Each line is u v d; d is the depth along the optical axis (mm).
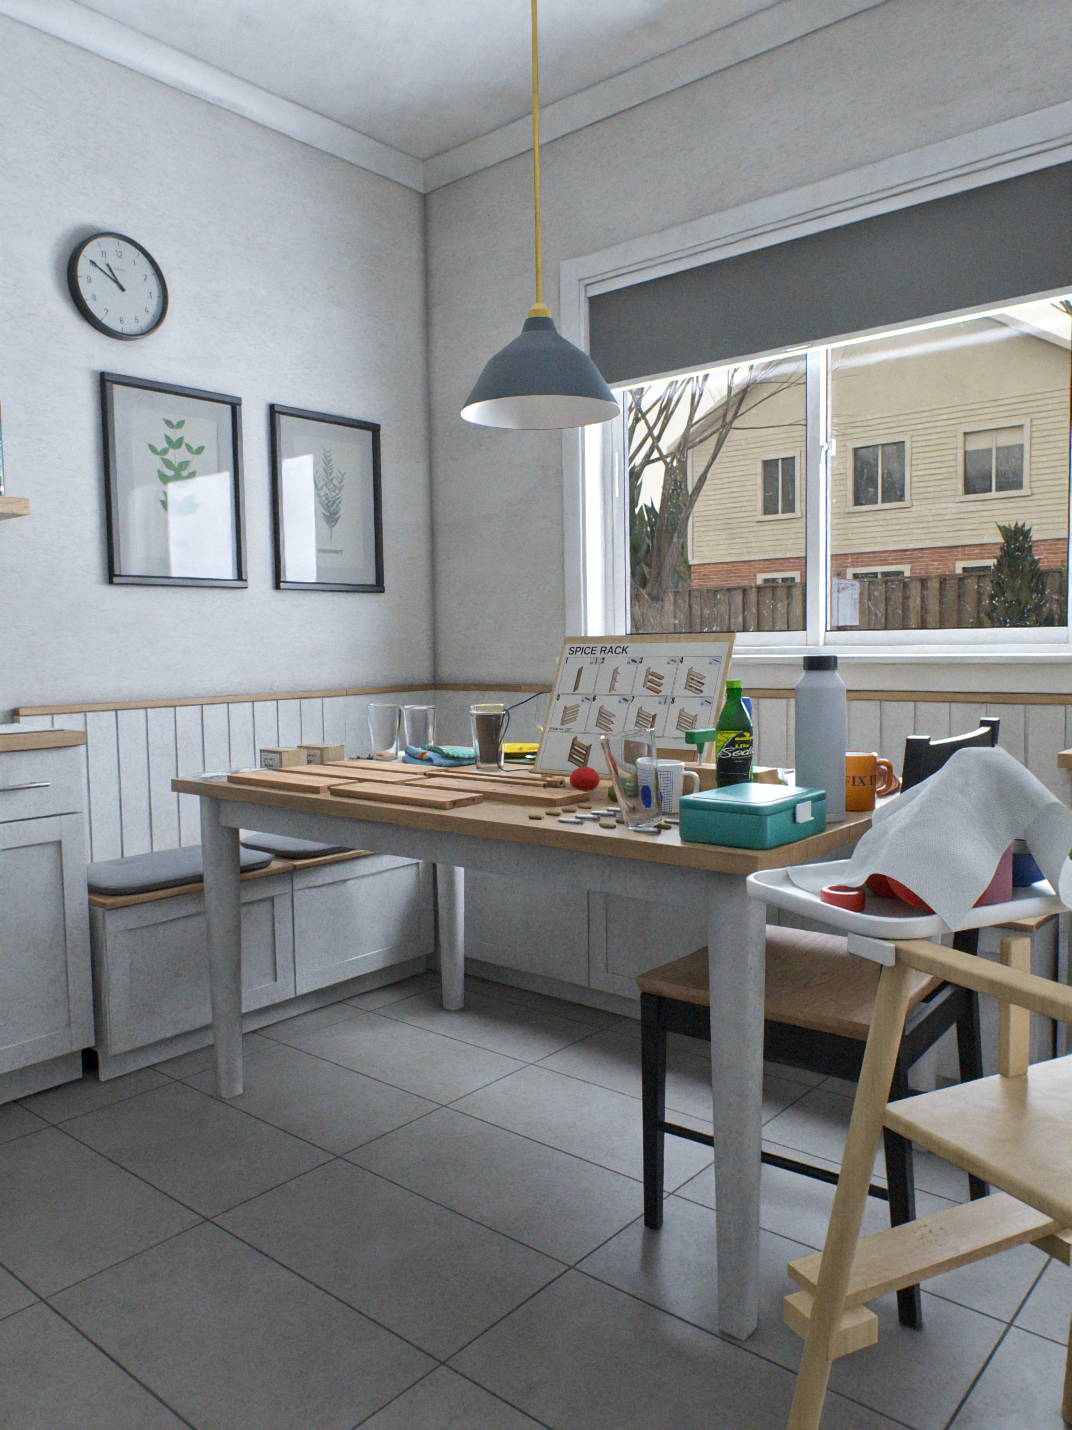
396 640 3771
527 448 3562
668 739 2137
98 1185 2072
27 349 2759
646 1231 1878
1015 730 2579
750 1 2809
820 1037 1667
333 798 2069
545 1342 1585
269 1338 1605
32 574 2788
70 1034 2488
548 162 3428
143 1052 2650
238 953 2462
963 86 2587
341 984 3128
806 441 3030
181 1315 1664
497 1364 1539
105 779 2932
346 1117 2352
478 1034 2838
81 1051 2765
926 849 1114
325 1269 1780
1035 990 918
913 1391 1469
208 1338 1608
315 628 3497
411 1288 1723
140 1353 1576
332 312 3508
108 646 2954
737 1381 1495
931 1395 1461
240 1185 2063
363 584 3622
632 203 3229
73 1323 1649
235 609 3262
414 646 3838
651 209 3187
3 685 2740
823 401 3006
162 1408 1461
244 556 3249
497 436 3646
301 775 2315
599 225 3314
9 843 2366
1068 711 2504
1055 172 2488
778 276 2959
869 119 2742
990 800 1169
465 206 3674
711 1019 1573
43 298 2786
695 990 1785
